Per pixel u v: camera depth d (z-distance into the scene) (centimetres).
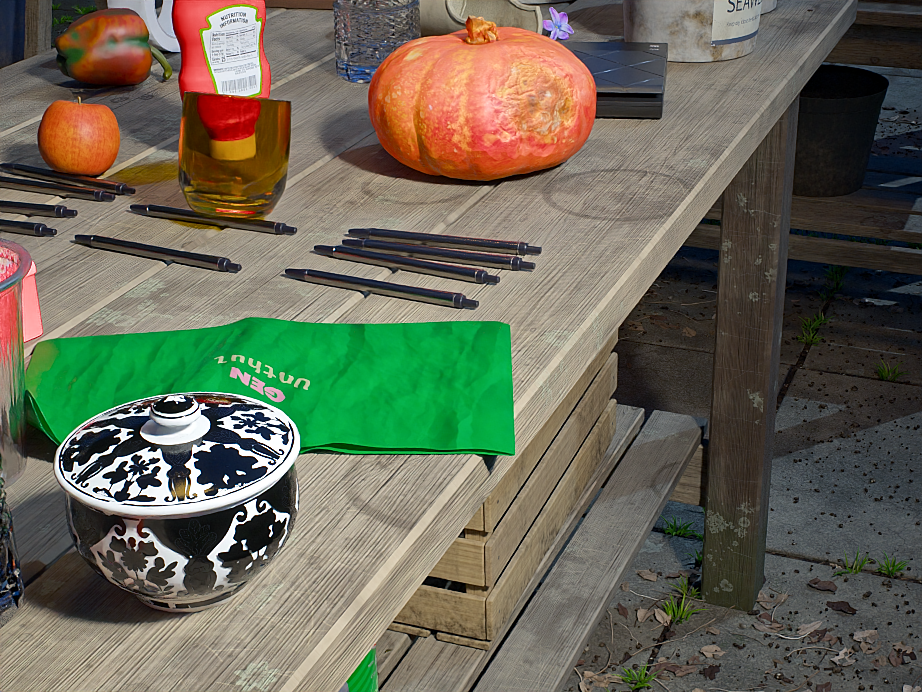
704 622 194.8
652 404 250.2
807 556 208.4
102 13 141.7
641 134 126.7
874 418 244.1
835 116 260.5
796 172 268.1
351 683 137.8
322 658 63.2
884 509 218.7
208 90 118.0
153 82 145.8
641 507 175.2
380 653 151.2
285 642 63.5
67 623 65.1
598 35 158.4
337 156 123.2
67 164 116.8
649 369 262.1
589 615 156.1
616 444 189.1
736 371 183.2
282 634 64.0
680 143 124.2
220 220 108.5
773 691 181.8
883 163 285.6
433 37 118.1
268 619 65.0
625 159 120.8
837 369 260.5
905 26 234.3
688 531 213.3
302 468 76.8
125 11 142.3
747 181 172.9
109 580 63.8
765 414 184.3
